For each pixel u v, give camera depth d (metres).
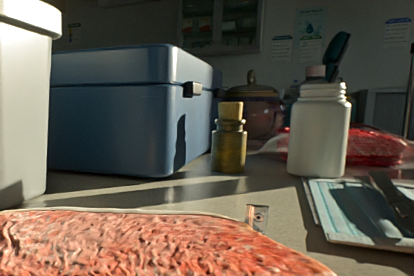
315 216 0.229
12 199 0.257
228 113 0.380
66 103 0.369
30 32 0.256
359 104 3.857
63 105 0.371
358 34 3.861
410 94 1.701
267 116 0.614
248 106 0.620
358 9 3.831
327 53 2.278
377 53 3.814
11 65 0.240
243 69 4.398
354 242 0.182
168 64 0.328
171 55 0.328
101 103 0.352
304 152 0.347
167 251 0.141
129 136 0.344
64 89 0.368
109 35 5.085
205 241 0.148
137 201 0.277
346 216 0.227
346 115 0.334
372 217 0.220
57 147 0.382
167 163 0.343
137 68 0.332
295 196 0.288
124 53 0.335
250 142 0.638
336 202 0.259
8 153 0.247
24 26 0.249
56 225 0.167
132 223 0.170
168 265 0.130
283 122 0.635
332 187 0.304
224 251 0.140
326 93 0.335
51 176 0.375
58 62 0.367
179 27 4.351
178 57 0.340
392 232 0.193
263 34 4.251
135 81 0.334
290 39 4.138
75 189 0.317
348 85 3.963
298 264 0.135
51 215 0.179
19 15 0.231
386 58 3.787
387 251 0.181
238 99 0.635
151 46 0.324
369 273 0.158
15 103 0.248
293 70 4.170
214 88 0.544
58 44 5.459
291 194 0.294
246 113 0.620
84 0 5.175
